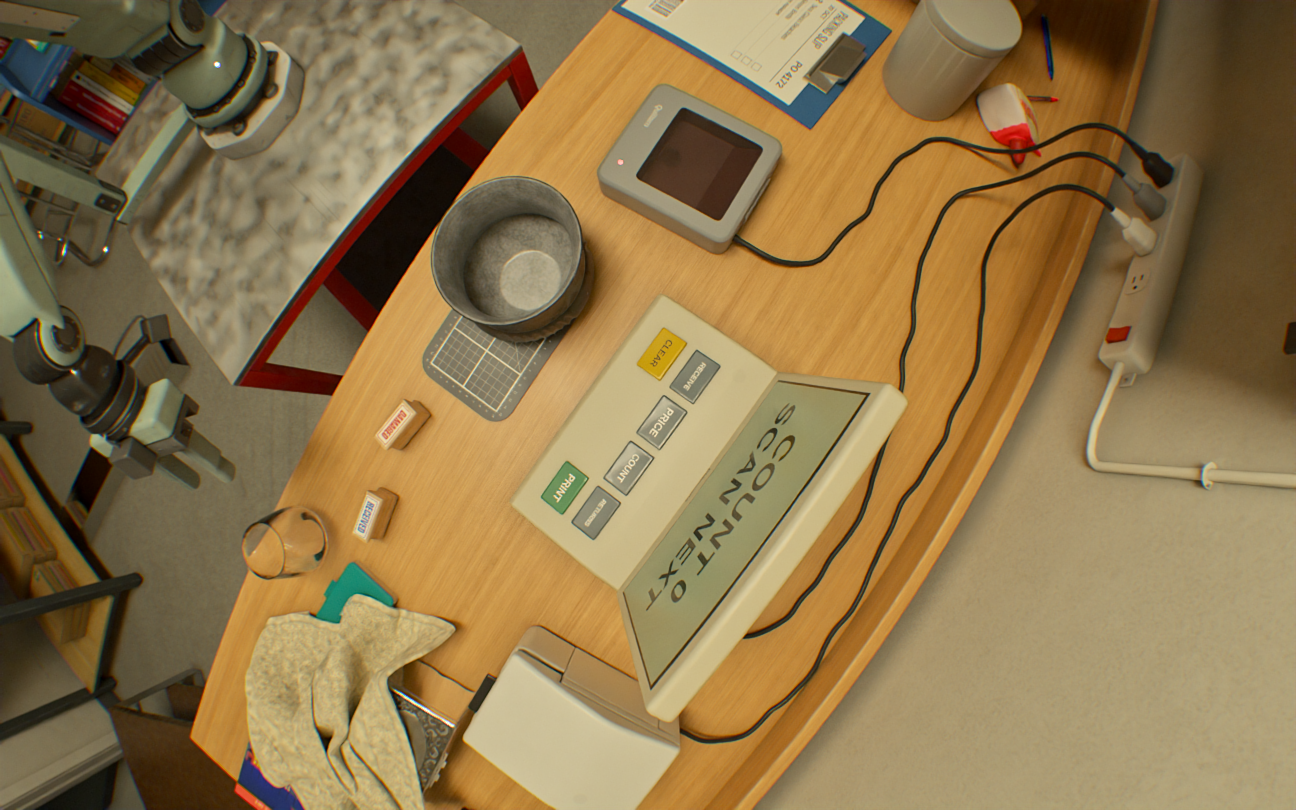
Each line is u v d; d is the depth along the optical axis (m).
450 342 0.667
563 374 0.668
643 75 0.681
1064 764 0.284
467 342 0.667
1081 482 0.448
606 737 0.517
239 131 0.598
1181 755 0.205
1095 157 0.461
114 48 0.368
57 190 0.436
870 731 0.524
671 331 0.641
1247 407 0.284
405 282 0.673
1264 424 0.262
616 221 0.674
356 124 0.647
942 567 0.603
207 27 0.468
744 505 0.455
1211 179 0.410
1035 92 0.681
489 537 0.662
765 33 0.679
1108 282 0.555
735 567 0.401
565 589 0.660
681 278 0.672
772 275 0.671
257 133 0.609
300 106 0.649
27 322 0.264
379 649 0.634
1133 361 0.426
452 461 0.665
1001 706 0.380
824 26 0.680
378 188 0.644
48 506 1.561
